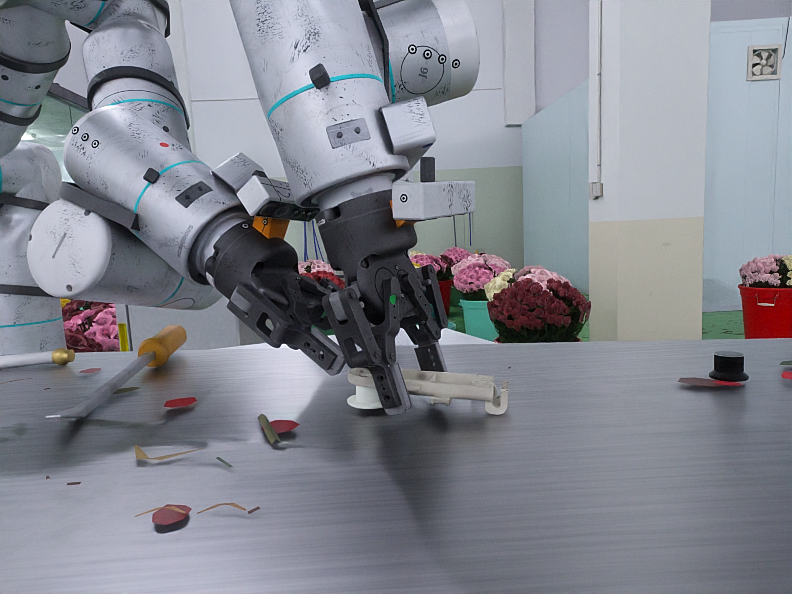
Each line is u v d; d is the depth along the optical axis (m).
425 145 0.449
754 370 0.554
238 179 0.538
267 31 0.433
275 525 0.302
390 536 0.285
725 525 0.283
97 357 0.769
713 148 5.828
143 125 0.577
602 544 0.270
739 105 5.786
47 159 1.000
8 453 0.429
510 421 0.442
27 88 0.808
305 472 0.366
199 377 0.630
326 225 0.456
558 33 11.110
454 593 0.239
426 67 0.543
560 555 0.263
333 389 0.555
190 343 1.984
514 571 0.252
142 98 0.692
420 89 0.556
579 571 0.250
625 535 0.277
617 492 0.320
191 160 0.558
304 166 0.440
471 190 0.464
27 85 0.804
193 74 10.958
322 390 0.553
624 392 0.502
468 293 4.714
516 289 2.637
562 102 8.580
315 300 0.524
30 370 0.710
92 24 0.760
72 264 0.560
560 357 0.641
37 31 0.750
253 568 0.264
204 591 0.249
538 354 0.661
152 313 2.003
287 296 0.495
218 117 11.068
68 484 0.359
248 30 0.445
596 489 0.325
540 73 11.187
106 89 0.691
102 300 0.602
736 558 0.256
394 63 0.534
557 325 2.530
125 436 0.452
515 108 11.055
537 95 11.236
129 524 0.311
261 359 0.706
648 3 3.689
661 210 3.853
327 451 0.399
